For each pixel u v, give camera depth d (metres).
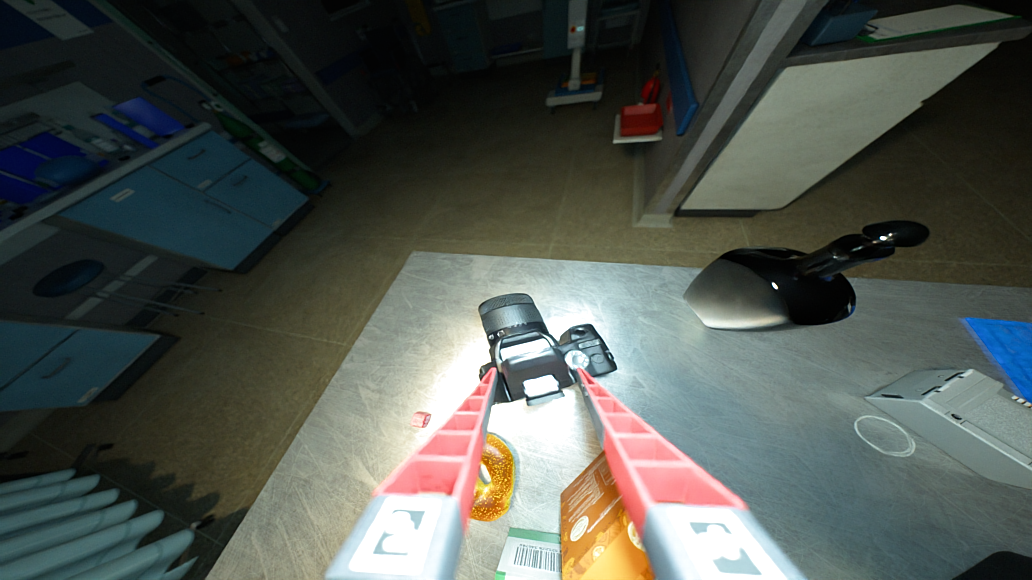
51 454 1.356
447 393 0.357
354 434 0.348
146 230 1.449
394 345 0.418
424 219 1.968
